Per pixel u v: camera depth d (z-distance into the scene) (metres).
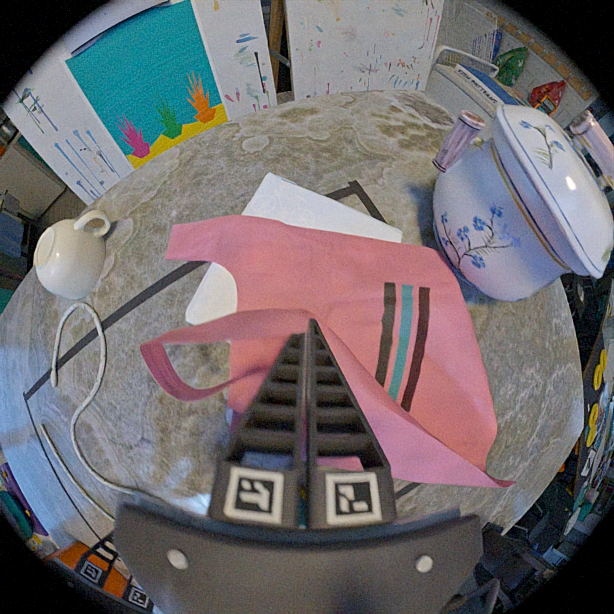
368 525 0.051
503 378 0.234
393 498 0.058
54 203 1.166
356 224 0.240
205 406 0.214
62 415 0.191
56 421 0.188
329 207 0.239
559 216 0.078
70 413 0.194
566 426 0.226
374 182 0.262
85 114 0.205
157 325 0.223
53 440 0.180
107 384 0.208
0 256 0.640
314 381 0.106
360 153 0.269
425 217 0.259
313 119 0.277
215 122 0.435
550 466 0.212
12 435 0.157
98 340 0.215
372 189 0.260
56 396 0.195
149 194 0.246
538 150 0.074
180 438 0.206
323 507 0.057
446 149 0.160
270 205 0.236
